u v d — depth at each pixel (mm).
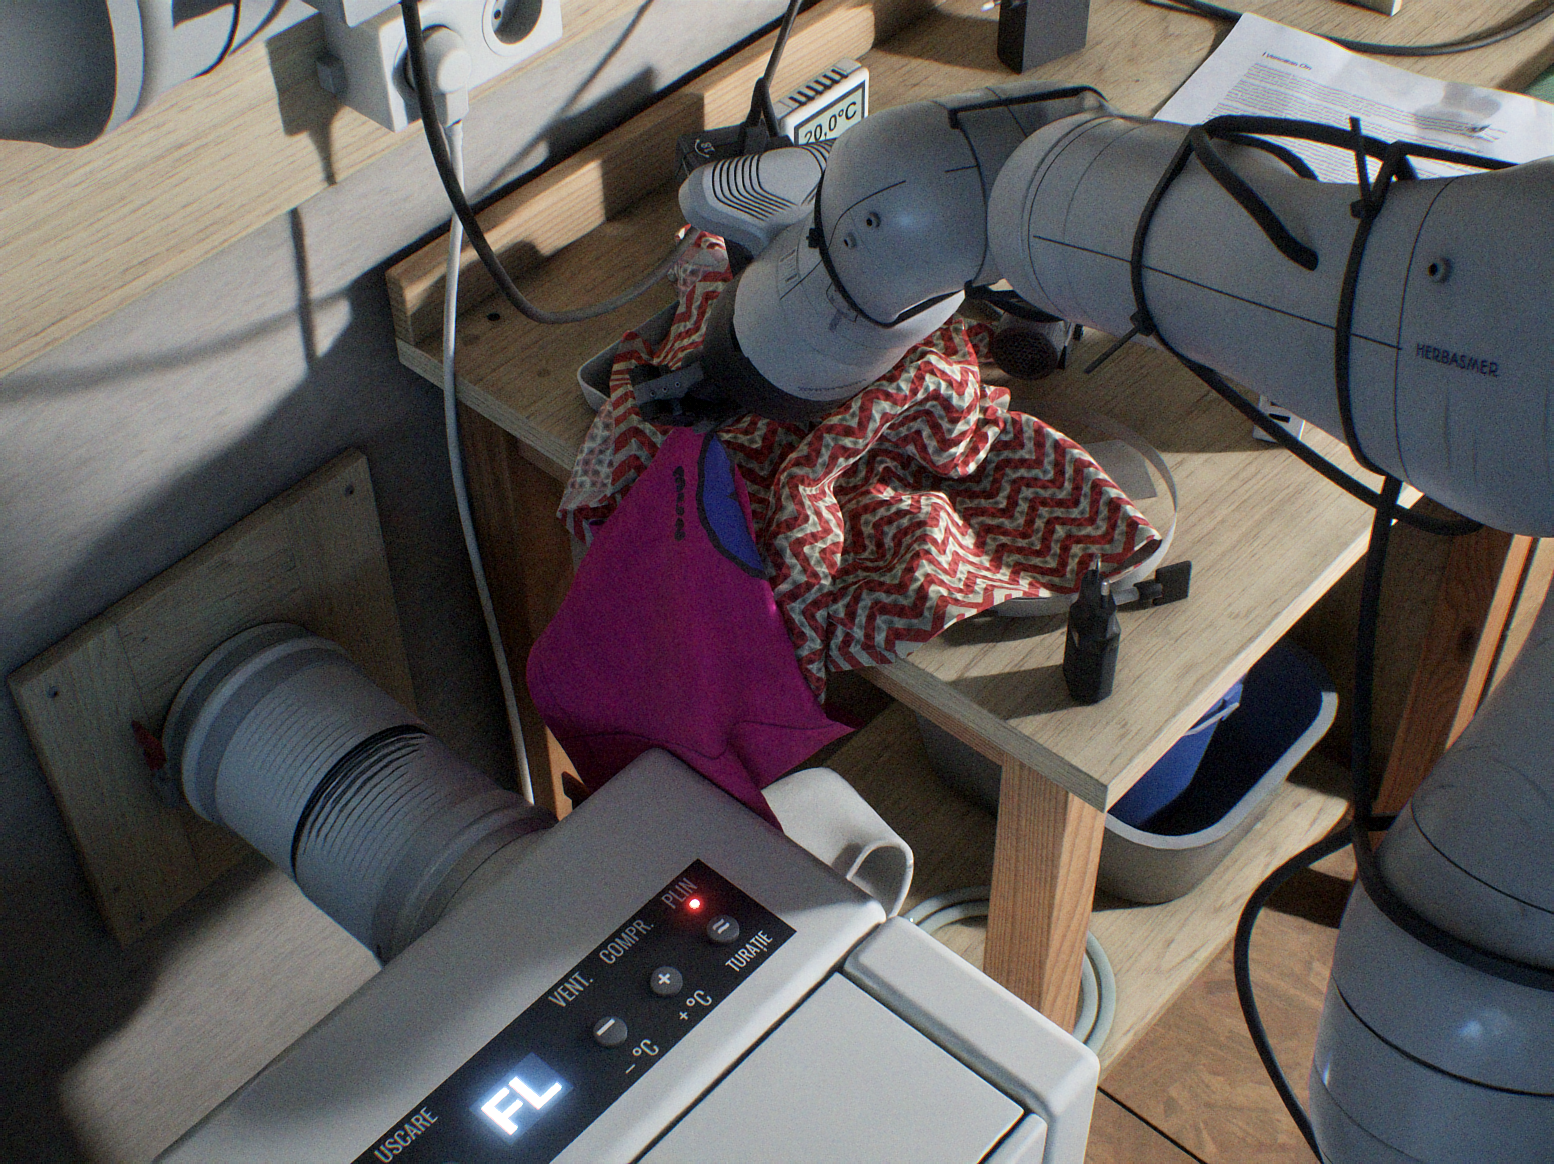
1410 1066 591
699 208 935
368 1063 1141
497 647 1487
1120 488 1242
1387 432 542
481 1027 1155
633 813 1252
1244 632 1164
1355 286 545
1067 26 1524
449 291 1276
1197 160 641
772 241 930
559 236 1395
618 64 1402
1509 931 572
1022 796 1207
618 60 1400
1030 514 1219
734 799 1263
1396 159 537
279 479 1350
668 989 1165
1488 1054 577
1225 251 602
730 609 1166
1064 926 1283
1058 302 710
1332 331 555
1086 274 680
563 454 1286
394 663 1506
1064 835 1204
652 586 1220
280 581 1373
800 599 1165
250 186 1190
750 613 1165
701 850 1233
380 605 1463
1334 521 1221
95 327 1180
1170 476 1225
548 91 1364
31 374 1162
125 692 1315
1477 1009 576
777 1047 1147
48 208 1095
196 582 1315
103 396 1208
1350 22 1573
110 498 1250
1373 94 1508
